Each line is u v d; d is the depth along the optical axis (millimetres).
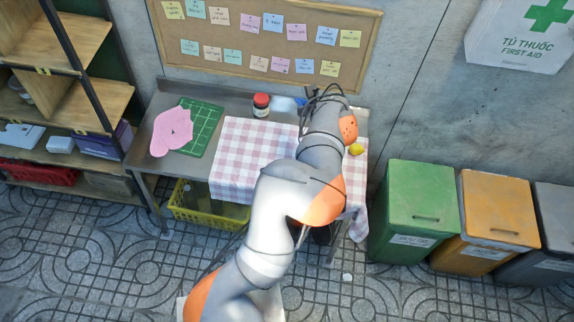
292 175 977
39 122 1799
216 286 1047
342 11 1456
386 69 1665
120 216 2426
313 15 1495
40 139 2177
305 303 2196
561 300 2272
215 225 2417
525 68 1390
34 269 2228
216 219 2259
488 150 1981
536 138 1858
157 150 1739
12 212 2407
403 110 1847
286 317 2151
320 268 2307
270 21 1546
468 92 1696
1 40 1462
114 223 2399
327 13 1478
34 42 1548
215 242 2364
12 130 2171
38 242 2313
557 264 1957
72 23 1618
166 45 1736
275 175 985
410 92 1749
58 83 1830
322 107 1262
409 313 2193
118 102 1881
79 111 1841
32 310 2111
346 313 2177
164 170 1690
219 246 2351
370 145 2098
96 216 2418
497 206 1918
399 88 1740
